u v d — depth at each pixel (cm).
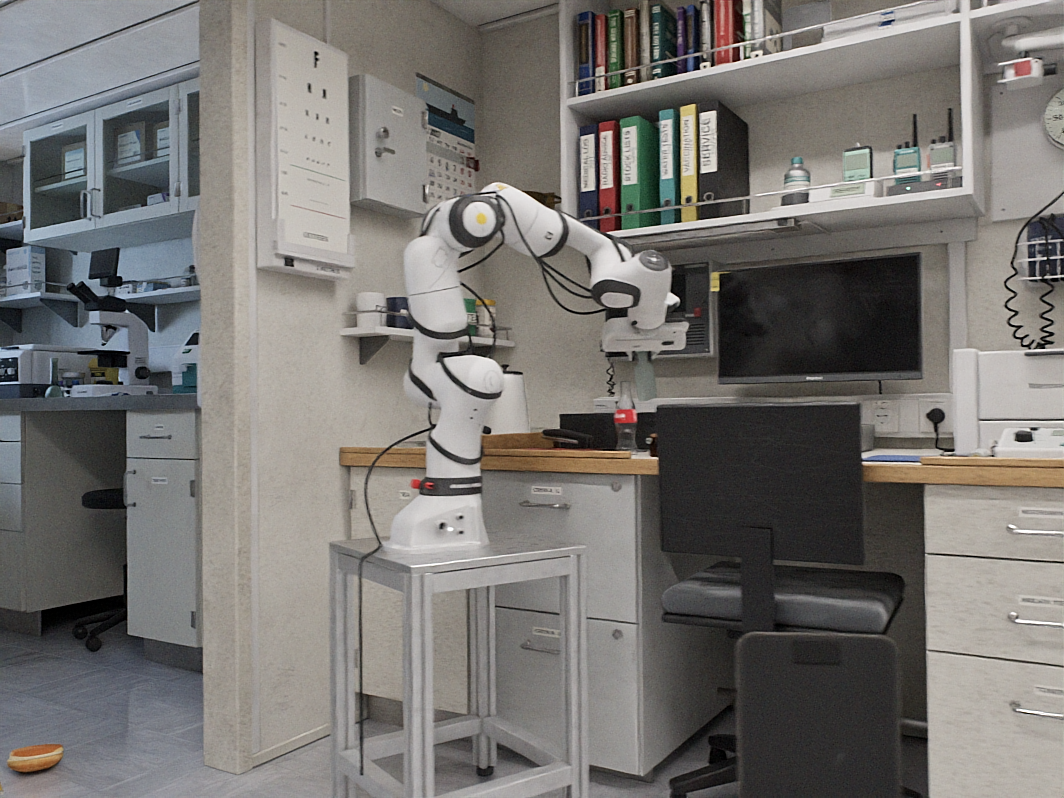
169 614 293.9
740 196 246.5
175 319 387.1
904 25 206.8
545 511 211.2
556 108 287.8
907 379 216.3
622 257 203.7
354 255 237.2
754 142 253.8
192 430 288.2
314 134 226.9
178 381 314.3
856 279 222.1
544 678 211.2
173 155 338.3
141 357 354.1
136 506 303.3
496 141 299.9
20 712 257.3
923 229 229.2
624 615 200.4
